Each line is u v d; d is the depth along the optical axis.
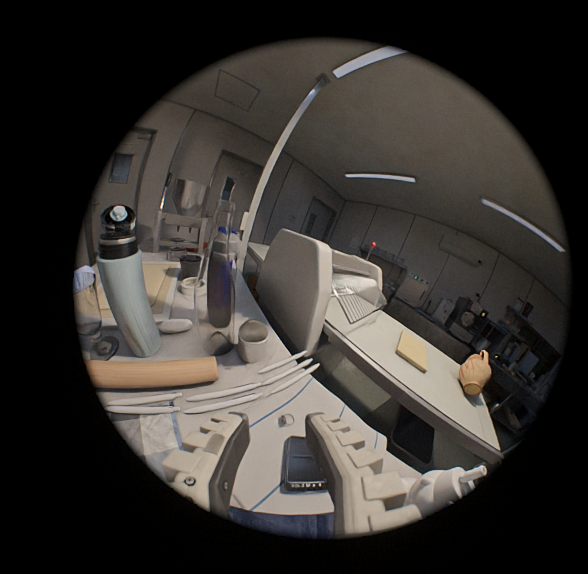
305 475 0.079
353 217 3.000
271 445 0.111
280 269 0.493
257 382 0.204
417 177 1.112
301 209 2.459
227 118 0.656
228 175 1.318
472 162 0.431
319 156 1.511
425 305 2.050
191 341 0.196
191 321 0.236
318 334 0.437
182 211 0.477
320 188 2.449
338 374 1.203
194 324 0.235
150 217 0.736
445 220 1.591
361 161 1.330
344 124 0.762
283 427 0.145
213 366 0.156
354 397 0.990
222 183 1.330
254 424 0.131
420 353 0.434
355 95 0.390
